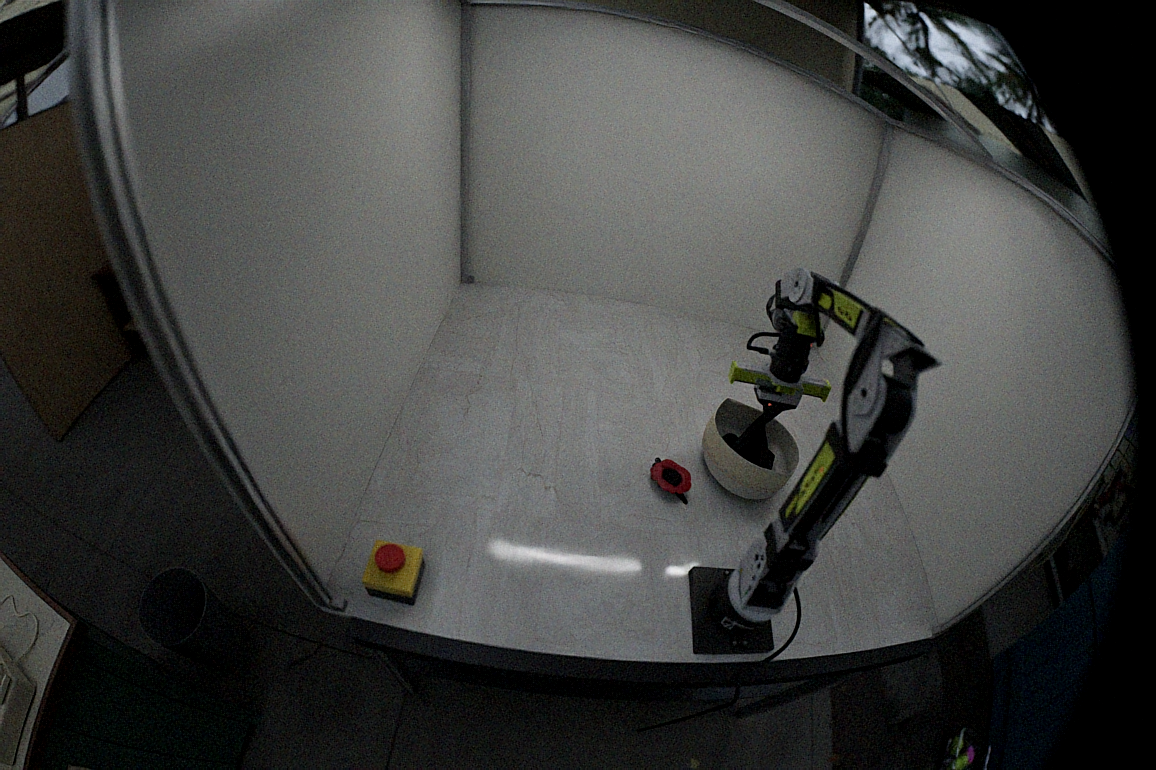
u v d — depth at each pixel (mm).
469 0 609
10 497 1573
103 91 100
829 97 533
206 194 233
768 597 442
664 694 968
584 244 1087
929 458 557
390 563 521
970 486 411
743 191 841
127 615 1256
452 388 882
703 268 1043
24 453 1837
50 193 1332
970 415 424
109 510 1604
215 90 193
